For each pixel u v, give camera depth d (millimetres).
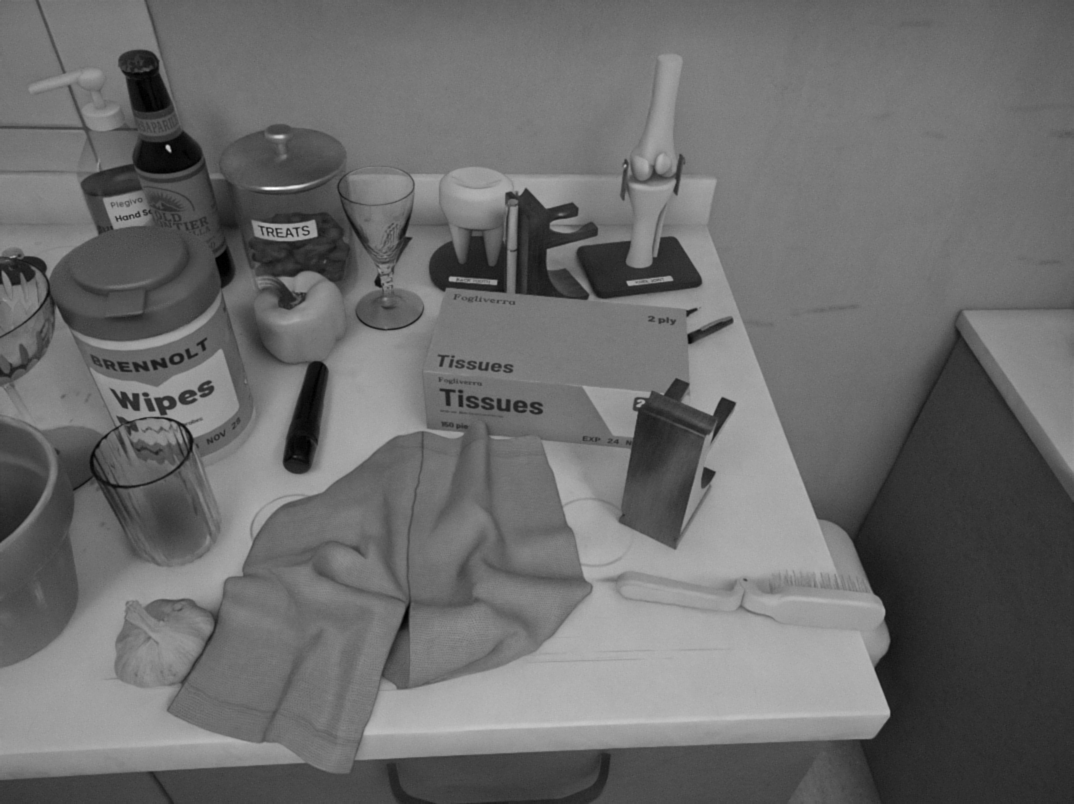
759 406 767
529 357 699
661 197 830
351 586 576
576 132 907
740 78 876
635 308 751
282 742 518
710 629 601
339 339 796
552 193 940
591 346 712
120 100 848
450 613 560
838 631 604
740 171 953
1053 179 986
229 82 849
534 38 835
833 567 644
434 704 554
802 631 603
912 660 1274
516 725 546
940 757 1204
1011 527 1033
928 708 1232
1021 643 1020
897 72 882
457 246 864
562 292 825
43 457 549
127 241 611
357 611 565
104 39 807
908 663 1286
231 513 660
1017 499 1020
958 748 1159
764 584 630
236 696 551
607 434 713
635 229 868
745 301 1086
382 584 596
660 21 830
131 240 612
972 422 1108
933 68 882
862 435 1286
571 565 632
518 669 574
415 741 548
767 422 752
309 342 755
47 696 550
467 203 809
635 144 921
